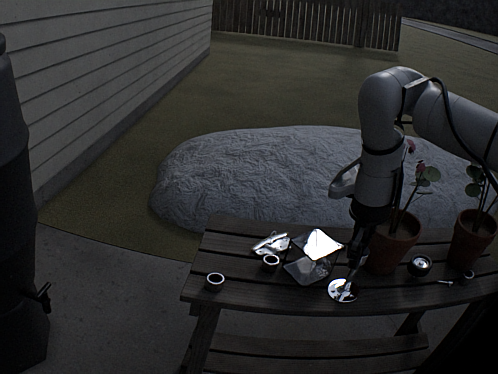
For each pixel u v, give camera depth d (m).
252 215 1.600
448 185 1.545
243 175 1.765
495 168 0.257
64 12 1.806
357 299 0.528
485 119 0.290
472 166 0.563
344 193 0.512
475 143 0.292
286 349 0.733
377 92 0.431
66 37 1.872
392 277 0.566
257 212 1.604
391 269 0.570
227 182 1.751
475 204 1.415
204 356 0.625
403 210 0.593
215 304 0.572
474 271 0.490
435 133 0.354
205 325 0.602
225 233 0.795
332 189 0.516
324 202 1.585
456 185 1.537
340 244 0.703
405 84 0.430
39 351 0.824
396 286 0.542
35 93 1.639
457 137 0.310
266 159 1.829
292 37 8.712
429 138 0.369
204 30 5.672
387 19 7.901
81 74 2.057
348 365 0.623
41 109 1.702
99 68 2.294
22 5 1.477
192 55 4.982
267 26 8.841
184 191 1.782
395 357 0.593
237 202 1.656
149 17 3.082
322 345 0.723
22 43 1.507
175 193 1.797
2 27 1.374
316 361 0.667
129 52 2.737
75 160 2.067
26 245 0.752
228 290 0.600
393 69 0.455
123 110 2.755
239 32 9.066
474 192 0.523
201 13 5.268
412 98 0.433
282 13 8.675
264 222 0.826
